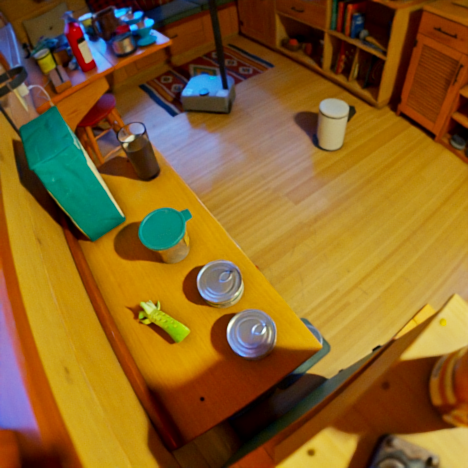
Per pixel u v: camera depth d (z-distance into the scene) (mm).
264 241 1592
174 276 642
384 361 346
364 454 221
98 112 1648
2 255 256
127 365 509
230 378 522
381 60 1888
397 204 1613
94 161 2078
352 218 1601
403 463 199
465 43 1258
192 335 572
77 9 2304
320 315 1356
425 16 1348
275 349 541
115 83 2505
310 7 1899
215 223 700
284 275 1482
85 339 439
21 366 191
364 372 412
